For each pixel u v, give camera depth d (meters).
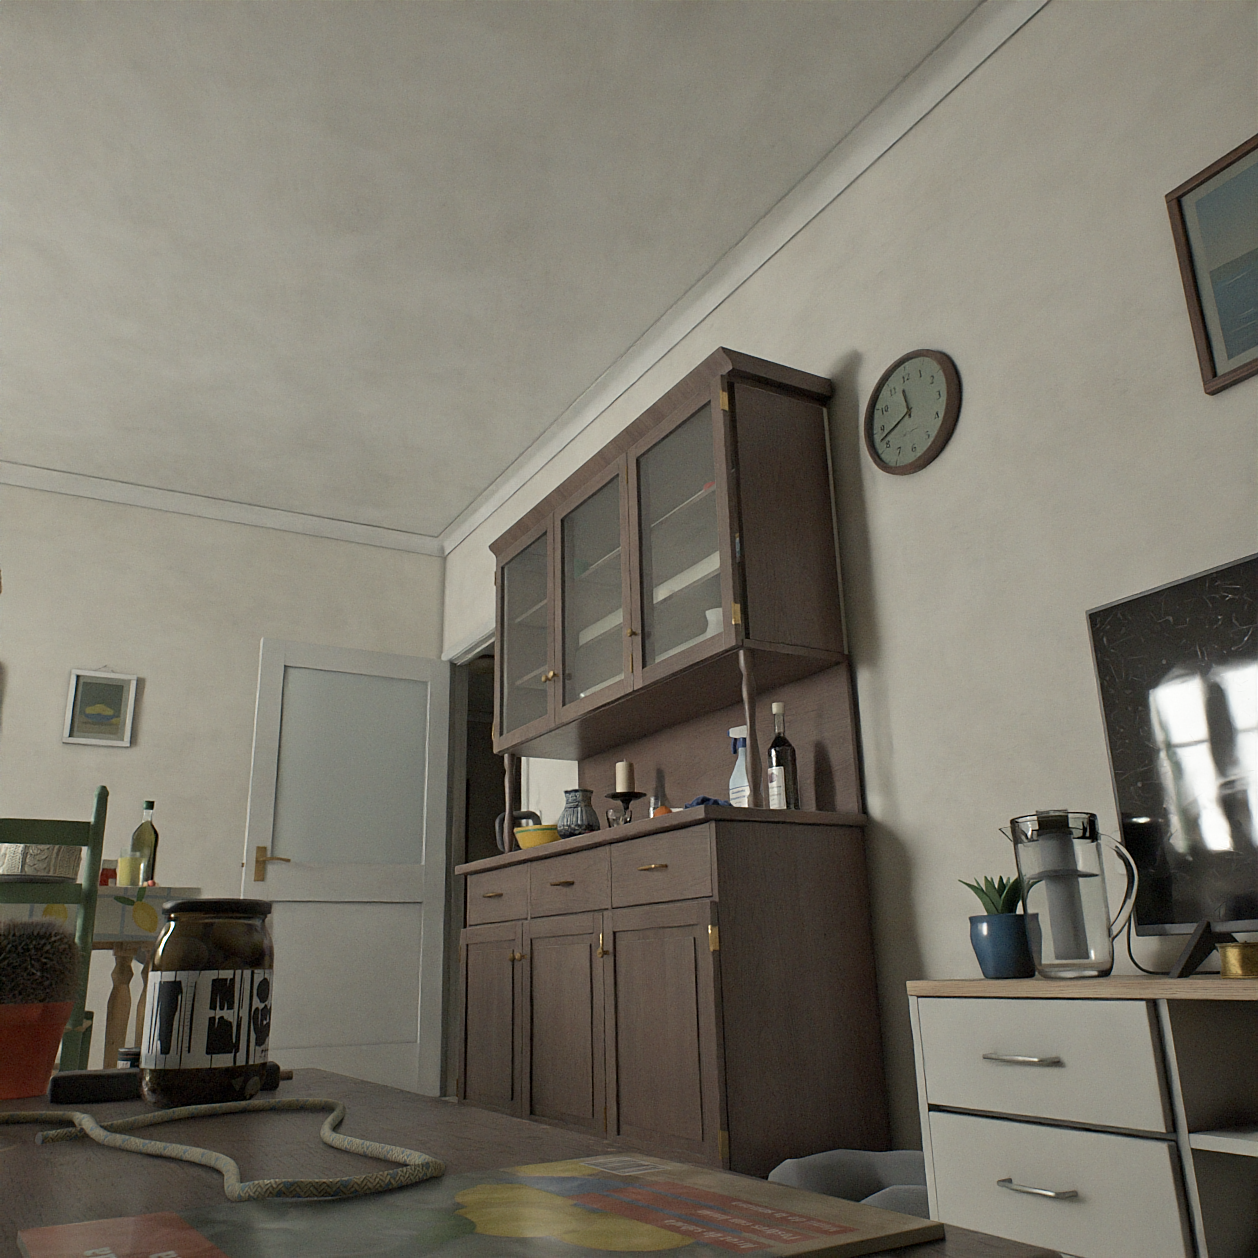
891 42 2.683
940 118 2.768
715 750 3.246
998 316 2.509
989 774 2.362
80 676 4.695
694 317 3.719
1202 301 2.047
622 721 3.396
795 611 2.748
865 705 2.736
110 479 4.917
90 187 3.107
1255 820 1.622
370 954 4.876
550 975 3.025
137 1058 1.013
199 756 4.855
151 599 4.936
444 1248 0.374
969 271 2.609
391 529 5.536
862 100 2.861
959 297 2.627
